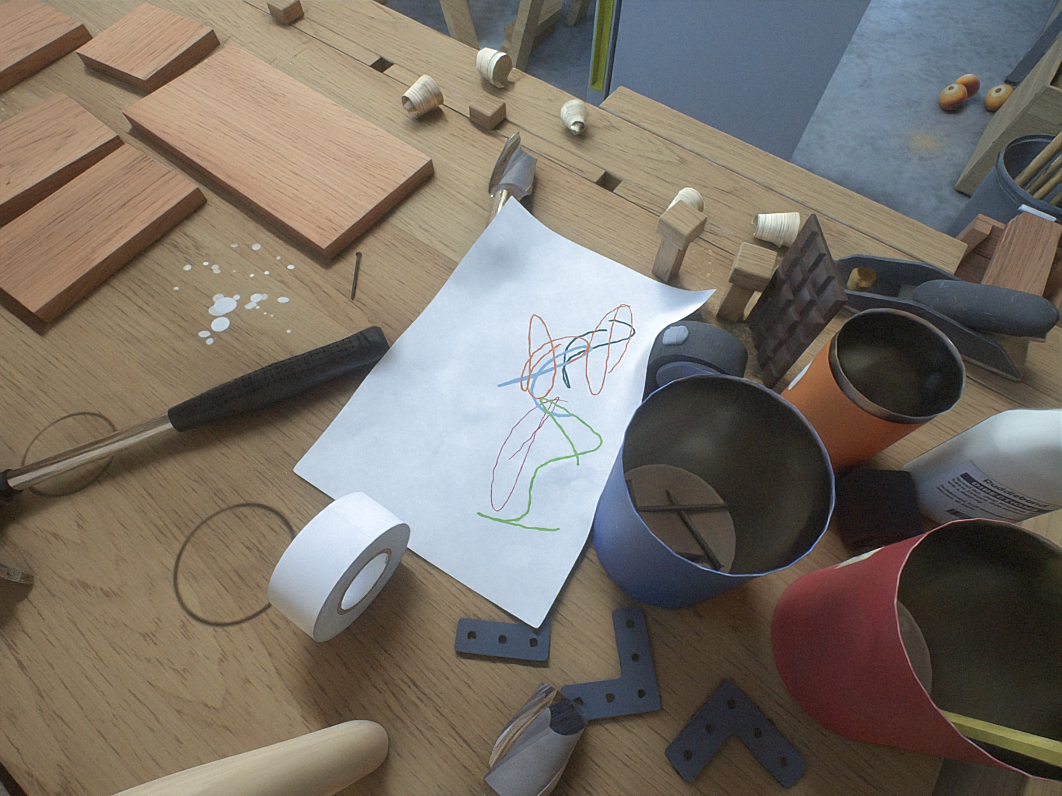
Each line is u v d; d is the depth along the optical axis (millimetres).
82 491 403
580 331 466
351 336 438
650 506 394
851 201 537
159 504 399
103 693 346
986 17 2202
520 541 388
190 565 381
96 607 368
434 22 2156
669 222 432
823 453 274
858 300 462
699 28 1011
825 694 306
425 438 421
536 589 370
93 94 595
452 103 594
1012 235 1289
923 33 2152
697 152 566
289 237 510
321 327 467
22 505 398
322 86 604
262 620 366
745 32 983
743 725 338
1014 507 342
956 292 437
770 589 377
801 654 322
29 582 371
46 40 609
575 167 553
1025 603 284
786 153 1132
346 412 429
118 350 455
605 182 564
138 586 374
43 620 364
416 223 519
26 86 600
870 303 459
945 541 290
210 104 564
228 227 515
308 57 626
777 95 1047
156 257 498
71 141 539
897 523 359
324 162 529
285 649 358
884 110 1951
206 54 627
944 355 342
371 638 361
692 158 560
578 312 474
